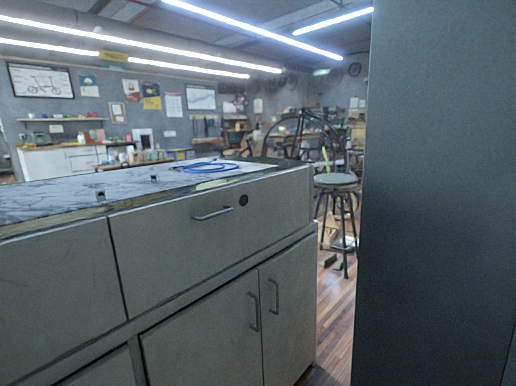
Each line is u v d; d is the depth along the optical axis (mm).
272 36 7028
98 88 5330
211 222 677
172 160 4466
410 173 773
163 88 6315
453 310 771
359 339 1017
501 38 589
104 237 492
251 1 6119
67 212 492
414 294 838
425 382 874
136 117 5953
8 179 6570
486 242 685
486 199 666
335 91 10372
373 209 871
